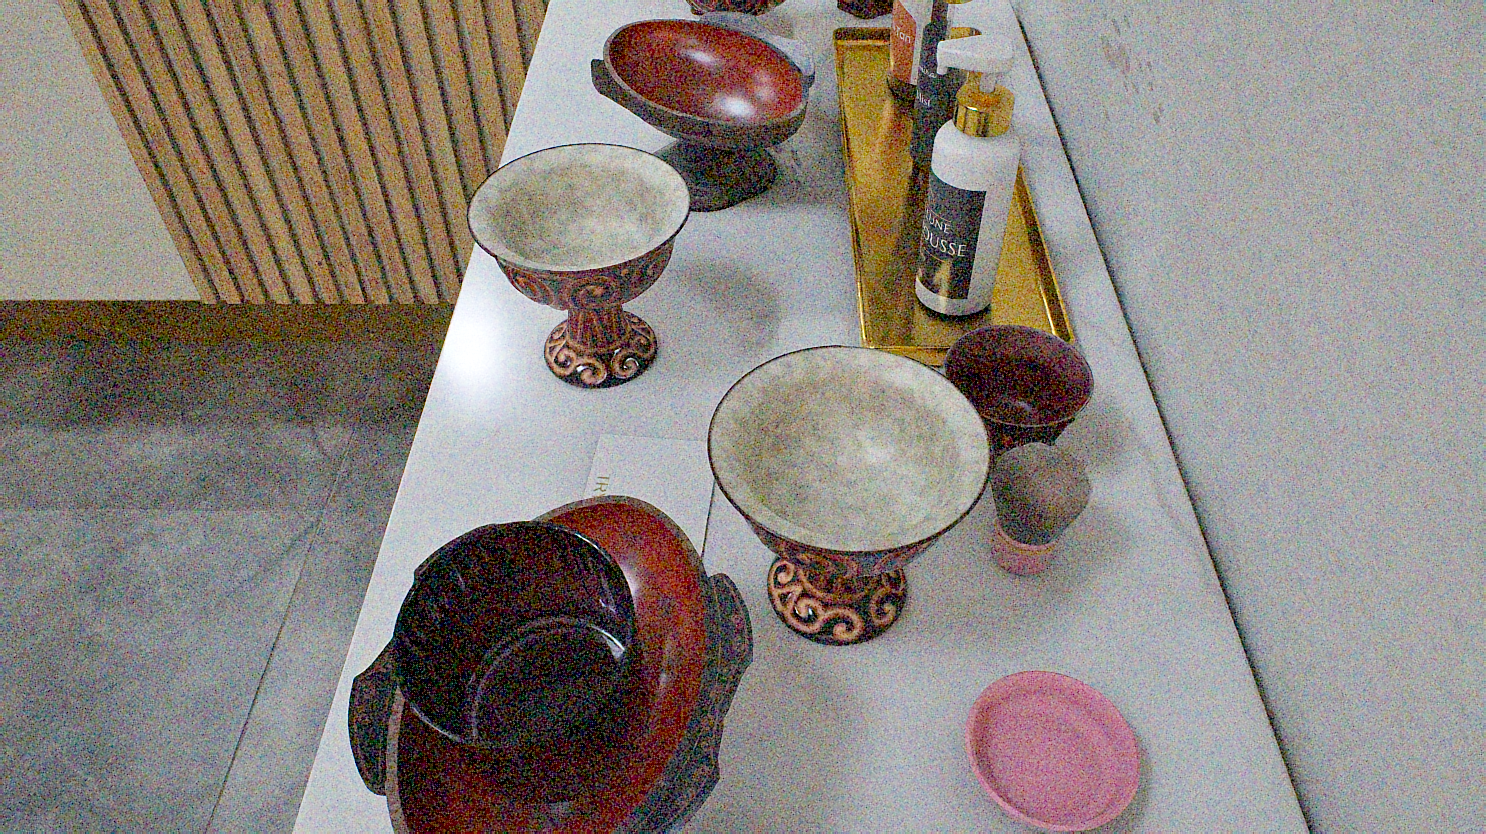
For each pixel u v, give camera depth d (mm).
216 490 1780
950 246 654
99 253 1896
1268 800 471
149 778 1430
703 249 750
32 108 1693
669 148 815
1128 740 469
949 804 470
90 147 1742
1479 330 372
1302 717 493
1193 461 618
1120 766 470
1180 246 637
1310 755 486
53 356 2012
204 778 1429
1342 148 460
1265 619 529
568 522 477
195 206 1802
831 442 526
